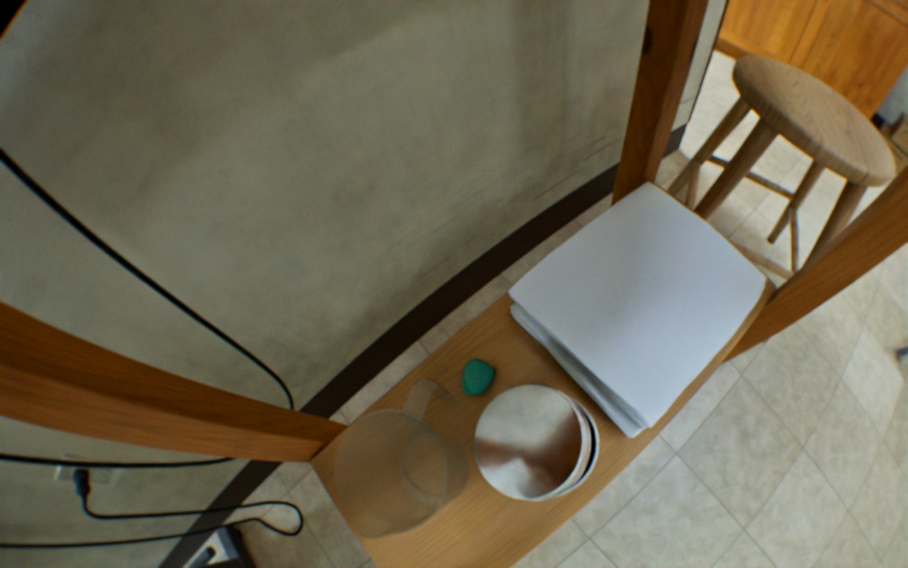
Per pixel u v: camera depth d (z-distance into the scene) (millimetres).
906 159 697
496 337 381
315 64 191
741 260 334
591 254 348
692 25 199
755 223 722
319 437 351
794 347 615
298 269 356
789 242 698
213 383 357
